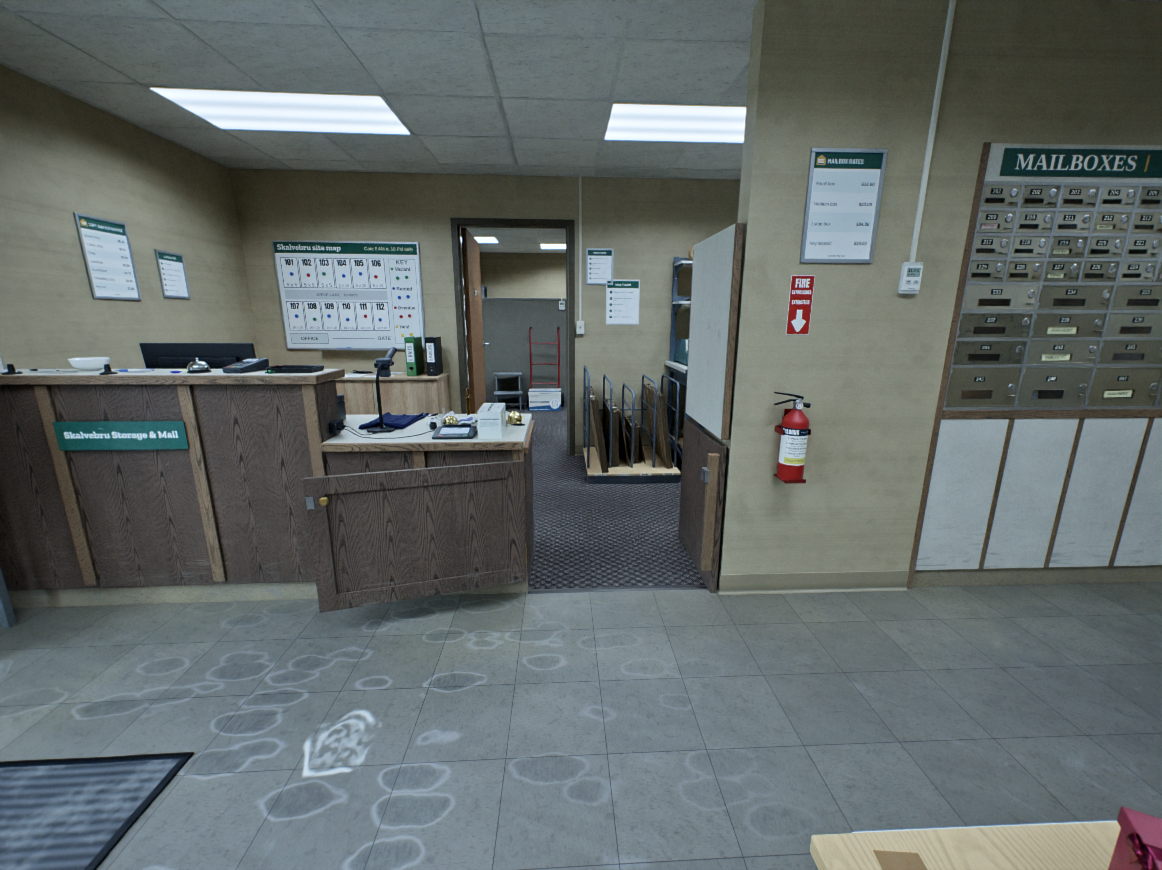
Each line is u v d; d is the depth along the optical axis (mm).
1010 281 2224
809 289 2043
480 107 2795
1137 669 1871
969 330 2123
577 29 2036
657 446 4317
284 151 3571
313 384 2026
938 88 1885
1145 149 1992
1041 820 1307
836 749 1511
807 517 2287
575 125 3046
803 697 1715
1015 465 2284
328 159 3744
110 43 2185
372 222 4131
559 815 1307
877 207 1976
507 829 1271
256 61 2316
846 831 1272
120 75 2474
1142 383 2223
